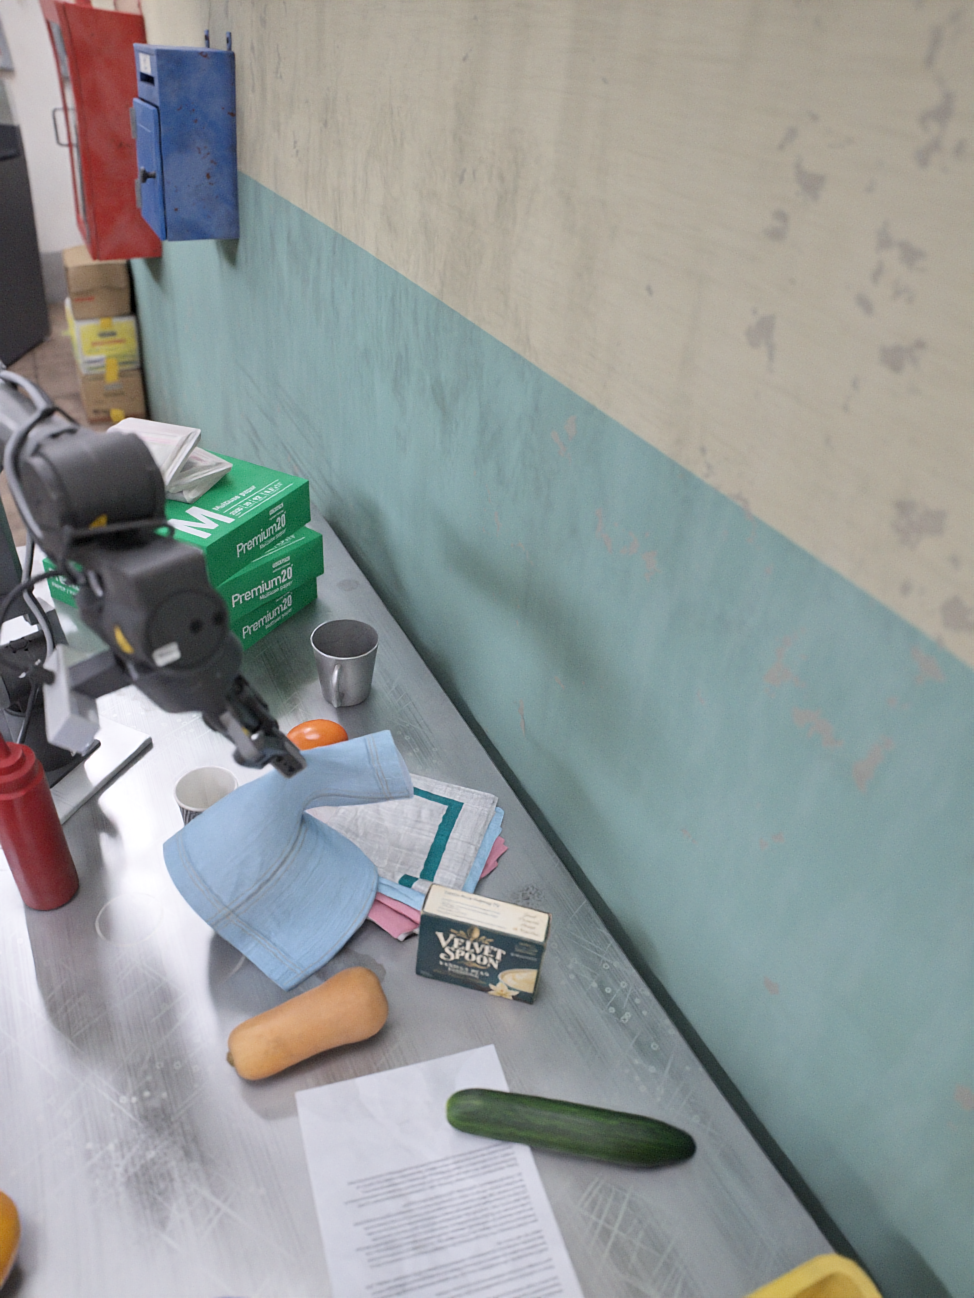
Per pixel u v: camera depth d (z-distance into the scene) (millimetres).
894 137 413
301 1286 558
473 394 897
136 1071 671
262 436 1813
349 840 827
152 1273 555
